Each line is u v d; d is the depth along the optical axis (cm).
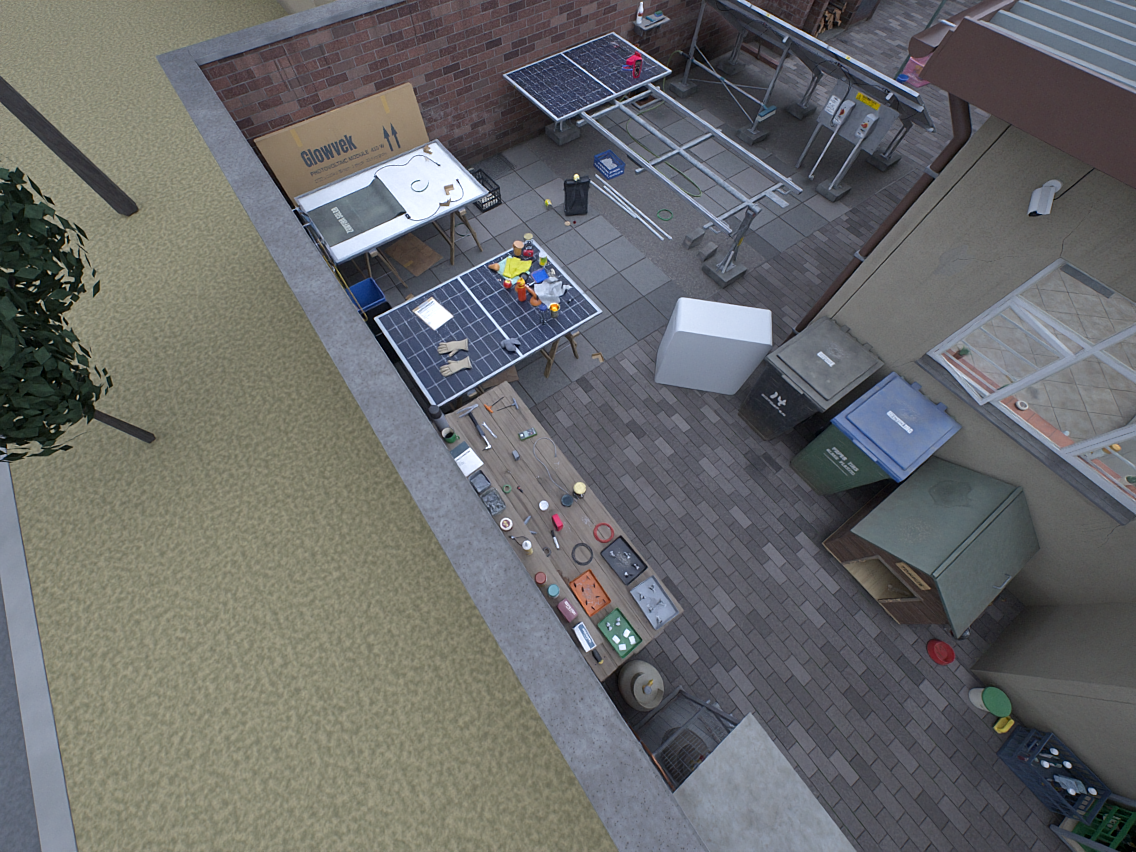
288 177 456.6
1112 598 293.7
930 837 288.4
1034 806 294.9
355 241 420.4
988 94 194.5
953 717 316.8
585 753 158.4
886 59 693.8
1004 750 305.3
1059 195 216.3
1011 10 209.3
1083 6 204.0
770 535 373.6
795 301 483.5
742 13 541.9
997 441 301.0
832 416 409.5
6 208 255.1
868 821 292.0
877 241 300.5
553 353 411.0
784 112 633.9
